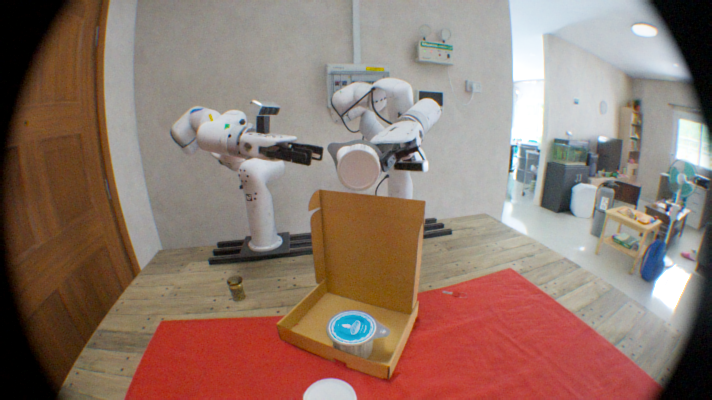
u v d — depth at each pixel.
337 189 1.664
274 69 1.361
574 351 0.411
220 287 0.712
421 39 1.469
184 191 1.453
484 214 1.231
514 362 0.428
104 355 0.389
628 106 3.428
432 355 0.480
